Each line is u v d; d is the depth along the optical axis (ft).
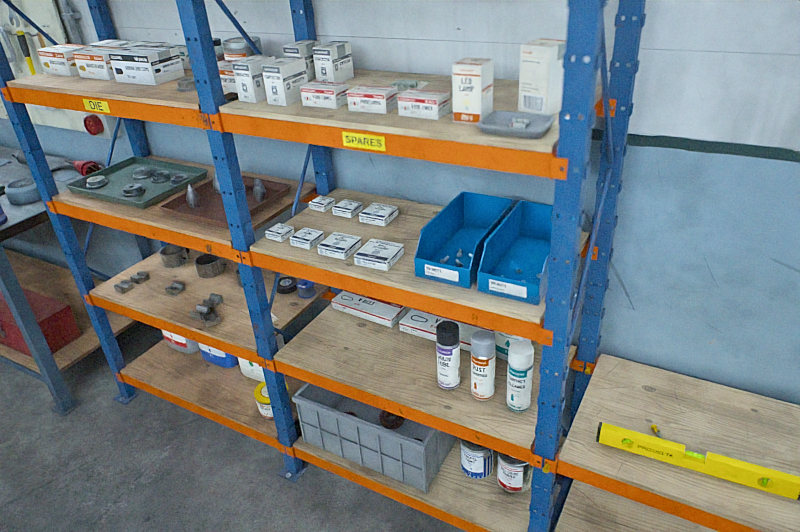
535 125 3.981
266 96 5.012
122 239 9.488
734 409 5.218
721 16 4.210
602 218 5.156
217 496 6.997
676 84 4.556
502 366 5.879
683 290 5.318
